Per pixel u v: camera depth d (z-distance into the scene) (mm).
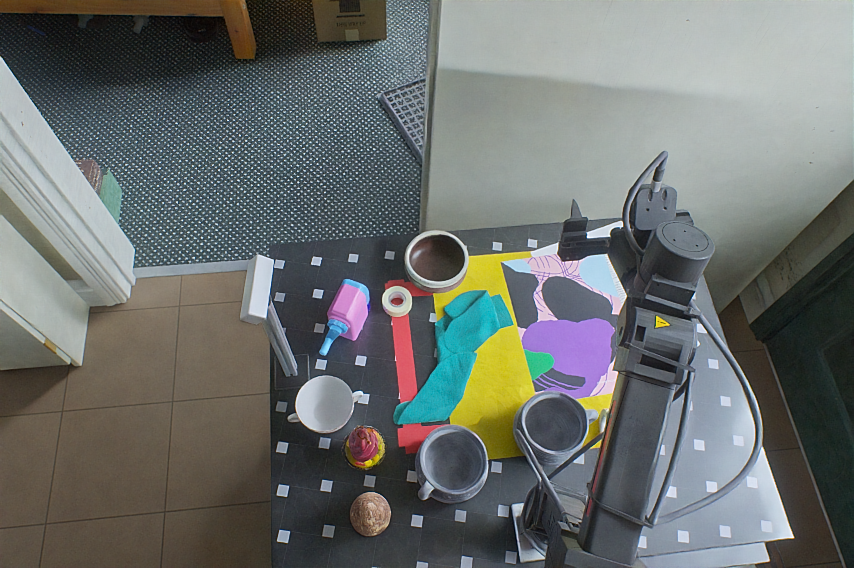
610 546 658
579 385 1207
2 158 1401
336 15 2437
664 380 670
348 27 2490
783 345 1922
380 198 2223
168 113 2356
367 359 1216
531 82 1259
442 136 1422
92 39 2505
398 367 1211
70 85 2398
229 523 1740
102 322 1984
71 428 1838
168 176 2233
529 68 1229
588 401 1194
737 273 1788
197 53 2492
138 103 2372
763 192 1476
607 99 1278
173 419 1859
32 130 1507
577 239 816
